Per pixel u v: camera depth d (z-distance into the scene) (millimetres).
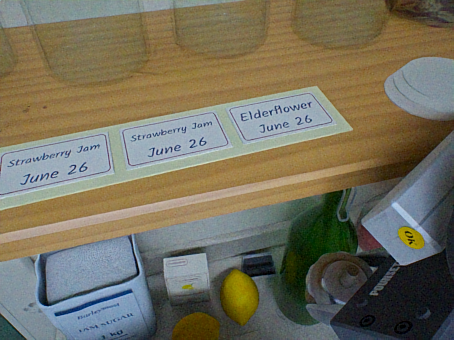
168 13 333
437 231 144
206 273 526
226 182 197
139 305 466
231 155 209
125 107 241
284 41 298
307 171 202
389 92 249
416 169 174
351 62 277
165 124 225
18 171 199
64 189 192
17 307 580
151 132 220
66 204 187
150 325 519
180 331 508
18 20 319
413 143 217
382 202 162
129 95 249
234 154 209
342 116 234
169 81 260
